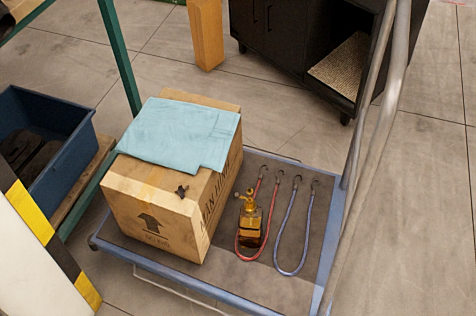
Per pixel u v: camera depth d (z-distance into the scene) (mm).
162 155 1081
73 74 2099
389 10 843
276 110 1816
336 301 1227
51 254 981
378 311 1199
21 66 2179
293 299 1062
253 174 1352
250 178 1341
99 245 1216
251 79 1976
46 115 1505
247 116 1802
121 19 2445
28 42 2338
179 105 1214
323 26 1659
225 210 1263
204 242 1125
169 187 1030
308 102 1837
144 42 2259
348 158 1187
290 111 1805
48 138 1529
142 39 2281
